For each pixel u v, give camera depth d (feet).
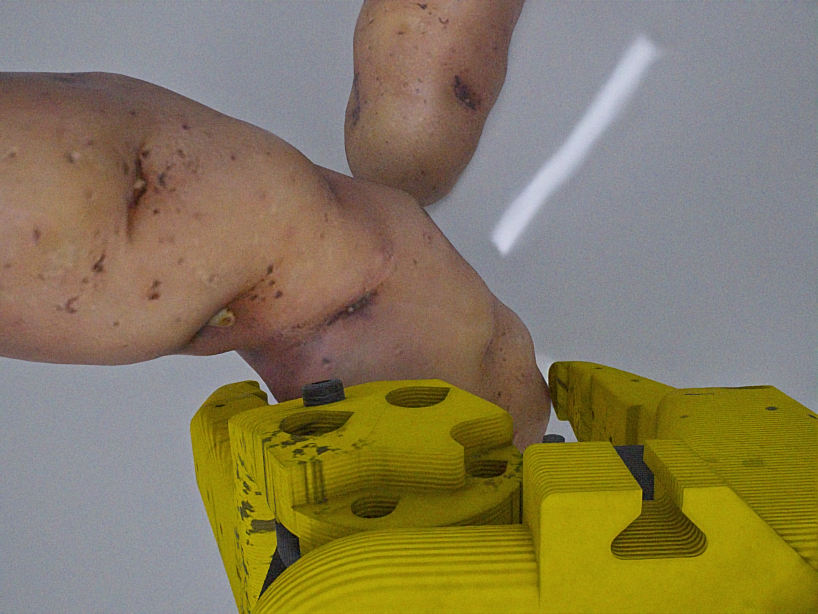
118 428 0.688
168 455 0.683
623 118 0.571
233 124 0.300
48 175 0.228
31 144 0.229
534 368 0.398
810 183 0.555
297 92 0.611
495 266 0.605
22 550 0.729
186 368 0.667
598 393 0.363
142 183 0.255
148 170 0.262
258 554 0.215
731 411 0.173
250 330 0.310
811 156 0.552
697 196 0.570
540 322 0.606
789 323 0.573
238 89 0.619
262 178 0.287
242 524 0.217
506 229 0.599
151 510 0.696
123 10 0.625
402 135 0.469
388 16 0.457
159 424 0.680
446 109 0.466
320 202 0.308
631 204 0.580
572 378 0.400
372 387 0.220
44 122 0.235
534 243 0.597
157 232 0.256
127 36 0.628
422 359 0.328
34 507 0.718
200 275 0.267
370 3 0.479
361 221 0.326
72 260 0.237
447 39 0.452
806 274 0.565
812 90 0.545
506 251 0.602
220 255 0.271
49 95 0.244
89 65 0.638
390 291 0.331
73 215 0.232
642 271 0.586
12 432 0.709
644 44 0.560
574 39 0.568
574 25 0.566
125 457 0.692
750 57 0.548
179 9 0.617
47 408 0.698
